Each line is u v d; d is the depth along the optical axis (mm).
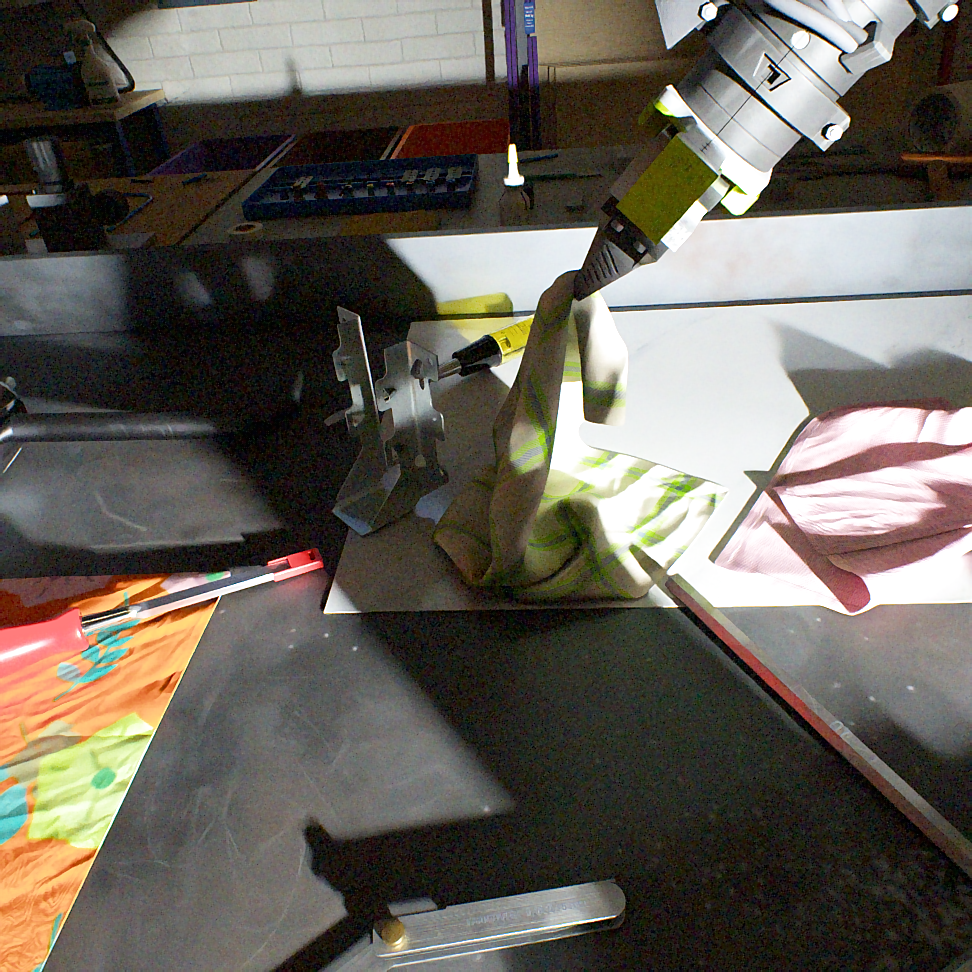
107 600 467
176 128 2997
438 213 1119
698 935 292
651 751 357
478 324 748
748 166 331
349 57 2825
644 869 314
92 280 769
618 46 2653
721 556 457
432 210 1133
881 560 436
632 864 316
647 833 326
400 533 498
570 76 2594
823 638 404
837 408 577
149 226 1172
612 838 325
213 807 350
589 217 1054
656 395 615
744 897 302
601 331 407
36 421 576
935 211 692
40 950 304
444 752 365
